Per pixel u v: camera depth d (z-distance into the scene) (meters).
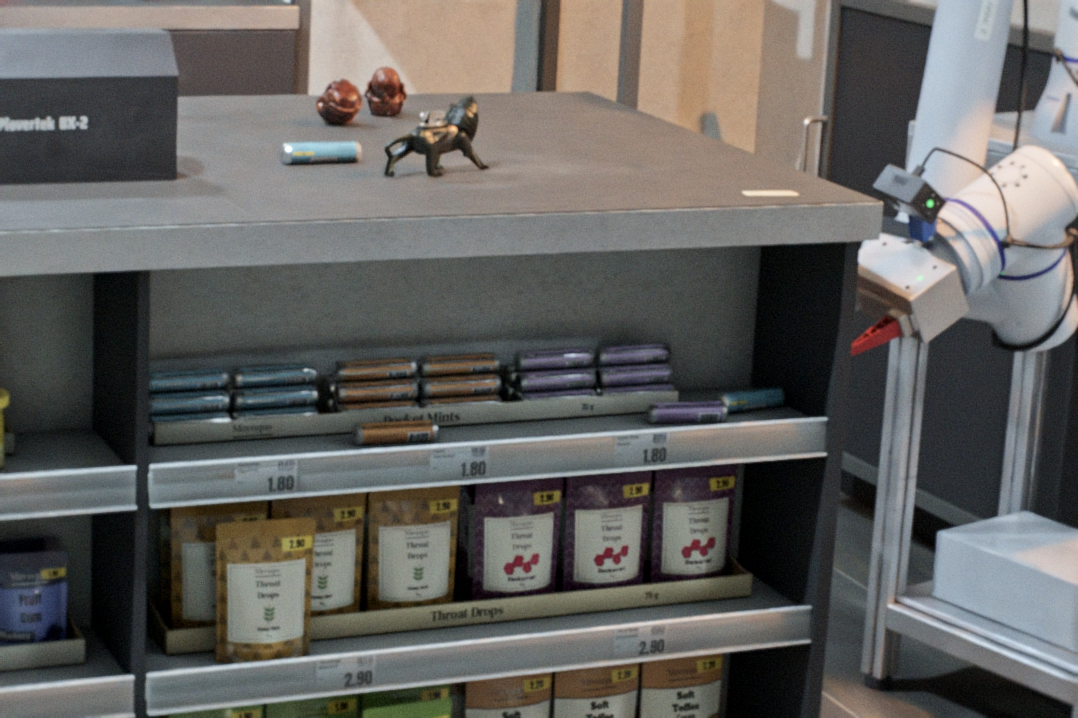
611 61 4.866
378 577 2.629
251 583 2.498
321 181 2.571
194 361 2.575
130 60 2.501
